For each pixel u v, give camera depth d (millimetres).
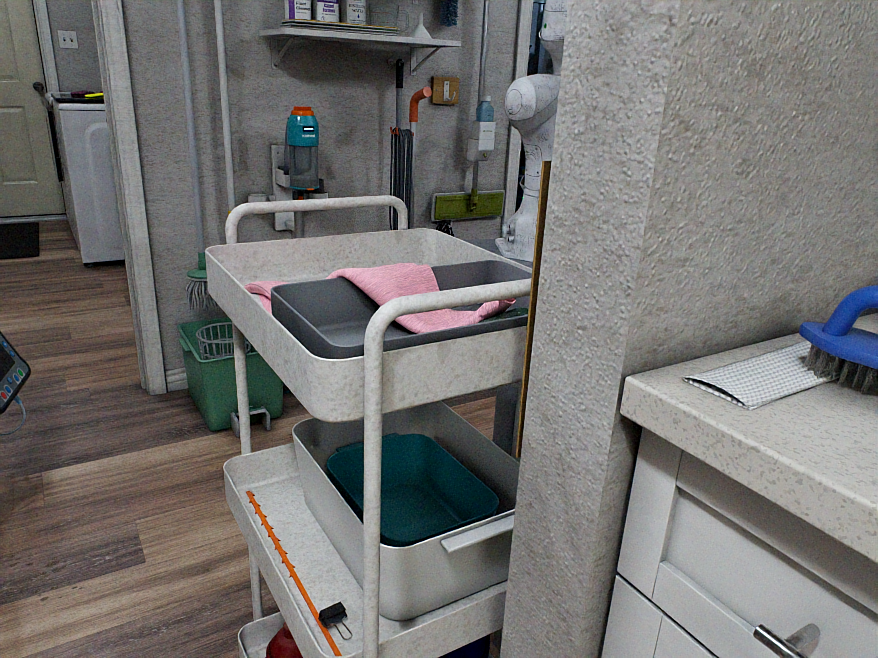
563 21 1295
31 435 2166
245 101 2302
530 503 720
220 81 2187
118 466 2022
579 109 568
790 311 680
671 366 593
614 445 603
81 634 1426
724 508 538
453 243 1125
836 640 480
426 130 2695
